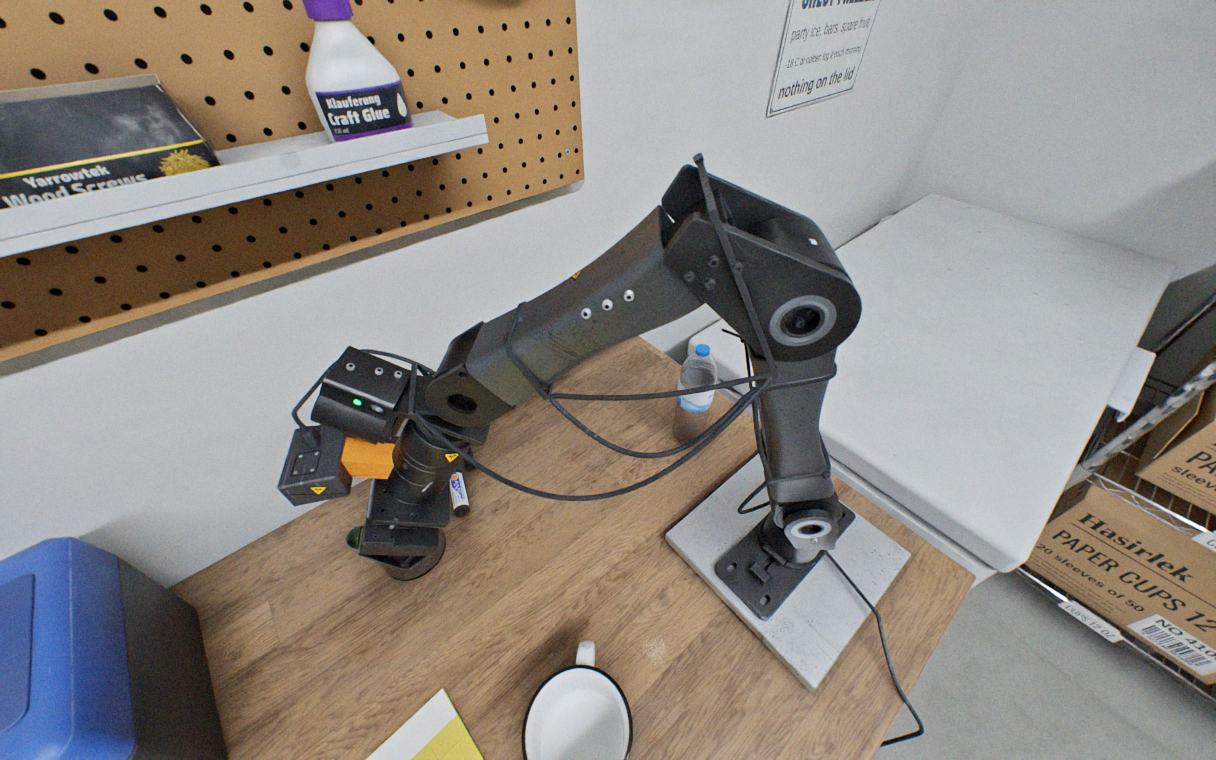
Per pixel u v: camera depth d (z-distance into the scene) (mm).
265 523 575
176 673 405
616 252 283
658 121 641
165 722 359
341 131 332
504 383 321
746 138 792
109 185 259
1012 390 783
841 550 530
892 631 482
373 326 527
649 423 694
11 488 390
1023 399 768
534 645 474
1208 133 993
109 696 325
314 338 490
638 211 713
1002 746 1100
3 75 265
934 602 503
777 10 676
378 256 488
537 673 456
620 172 646
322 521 577
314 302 470
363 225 437
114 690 331
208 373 442
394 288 519
